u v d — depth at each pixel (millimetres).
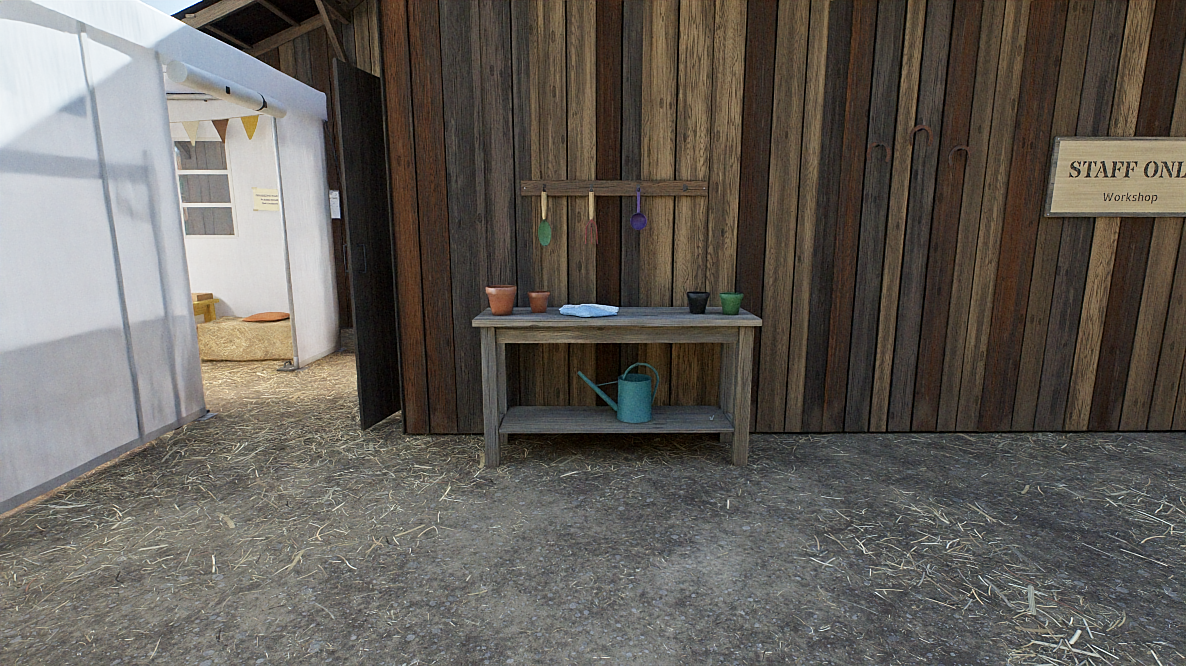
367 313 3445
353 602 1917
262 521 2445
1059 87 3124
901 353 3380
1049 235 3267
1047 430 3474
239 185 5574
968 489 2744
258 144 5509
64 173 2780
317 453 3179
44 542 2282
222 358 5328
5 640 1741
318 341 5381
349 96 3204
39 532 2357
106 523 2428
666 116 3126
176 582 2025
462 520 2453
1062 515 2496
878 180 3201
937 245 3268
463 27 3032
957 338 3367
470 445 3296
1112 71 3110
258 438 3405
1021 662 1653
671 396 3407
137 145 3224
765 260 3271
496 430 2960
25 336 2584
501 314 2951
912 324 3349
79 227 2865
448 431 3431
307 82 6534
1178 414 3469
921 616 1849
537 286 3270
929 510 2540
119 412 3108
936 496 2672
